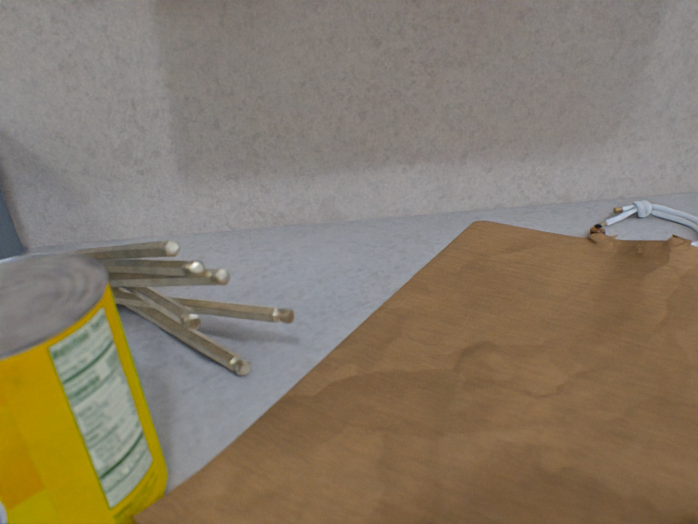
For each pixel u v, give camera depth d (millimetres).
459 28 442
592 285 388
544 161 486
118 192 502
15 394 208
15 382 206
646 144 479
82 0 436
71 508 234
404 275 423
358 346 355
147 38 447
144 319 405
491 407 302
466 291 396
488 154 484
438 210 506
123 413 243
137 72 458
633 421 284
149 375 353
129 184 499
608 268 402
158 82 461
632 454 268
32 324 216
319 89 463
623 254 410
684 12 436
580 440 277
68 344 215
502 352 340
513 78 457
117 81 461
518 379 319
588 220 468
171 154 487
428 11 437
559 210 487
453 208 505
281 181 496
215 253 478
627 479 257
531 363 329
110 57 453
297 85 461
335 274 433
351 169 491
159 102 468
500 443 280
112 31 445
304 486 272
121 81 461
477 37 445
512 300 382
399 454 280
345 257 453
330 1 435
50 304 227
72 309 223
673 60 450
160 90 464
